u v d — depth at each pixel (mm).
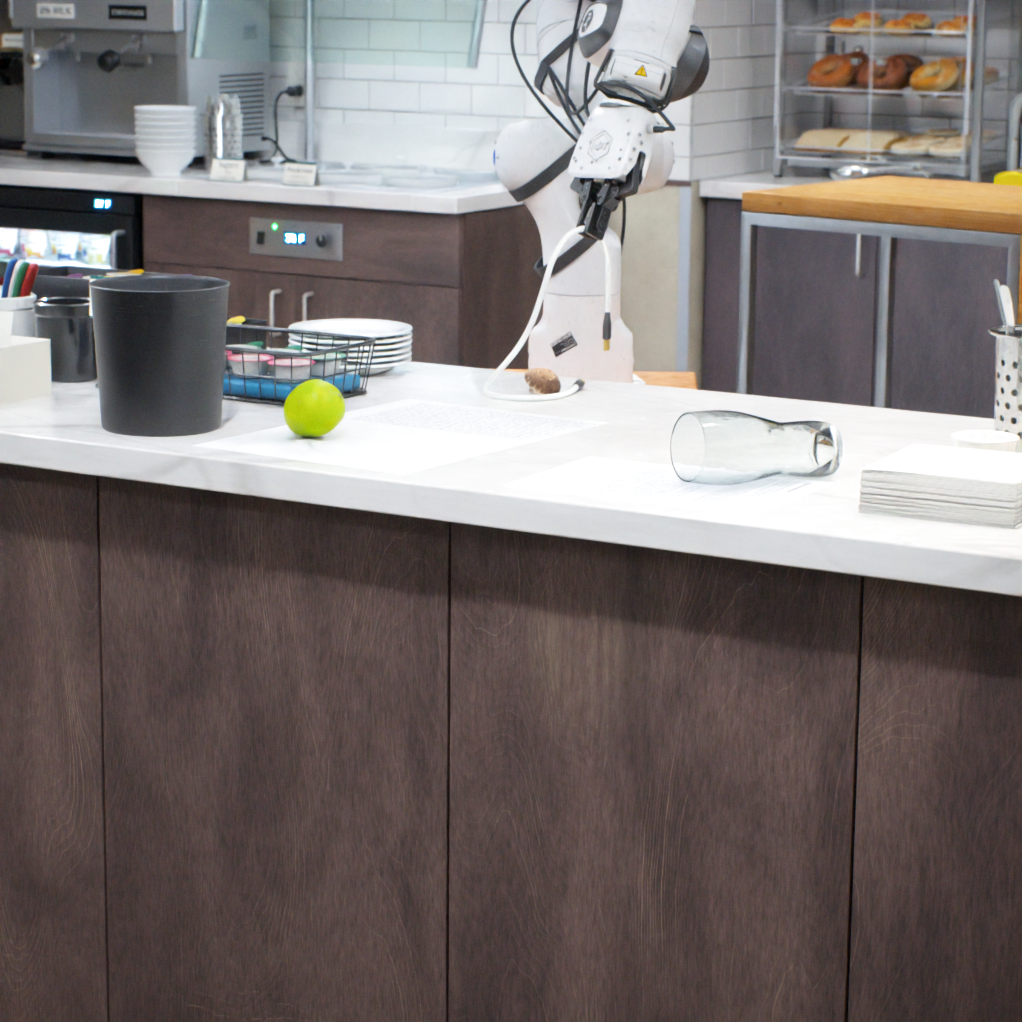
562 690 2994
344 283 6535
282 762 3202
